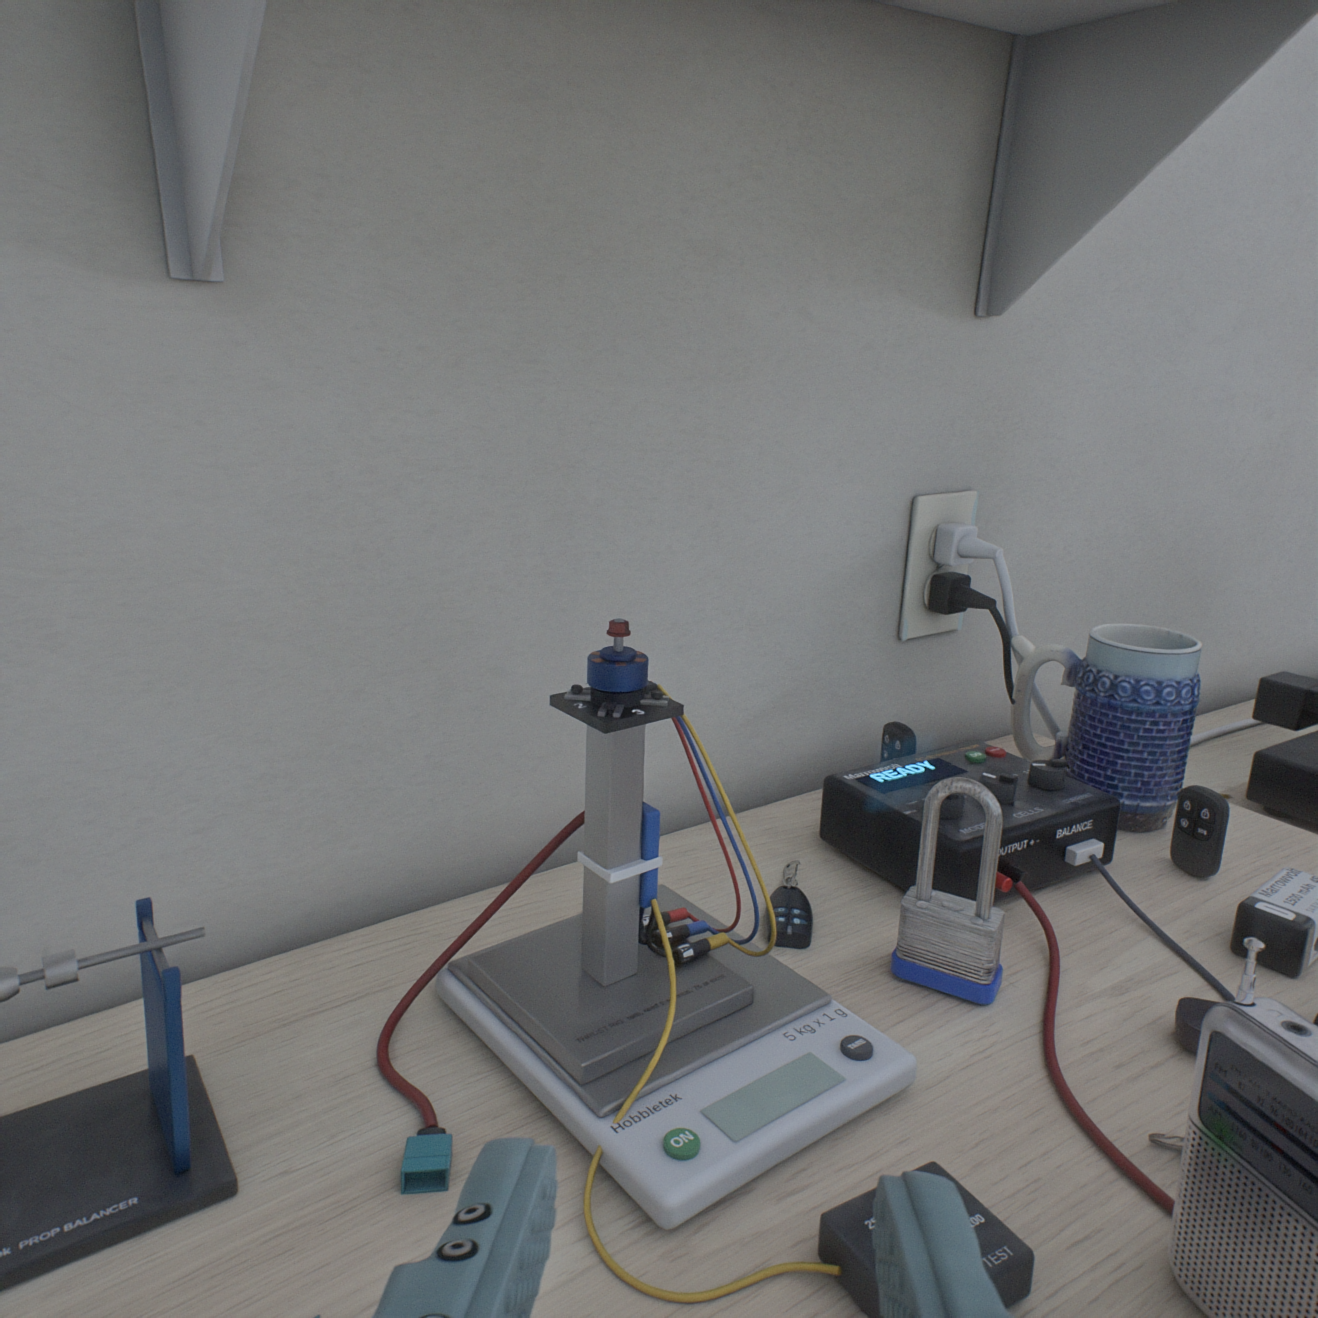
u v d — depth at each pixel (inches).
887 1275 6.22
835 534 32.00
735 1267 16.98
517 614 26.33
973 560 36.02
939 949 23.47
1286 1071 14.84
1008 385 34.75
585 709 19.44
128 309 20.12
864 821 28.23
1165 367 39.32
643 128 25.11
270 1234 17.38
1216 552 44.63
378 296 22.55
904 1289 5.84
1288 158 40.09
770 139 27.19
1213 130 37.24
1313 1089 14.53
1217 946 26.19
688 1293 16.40
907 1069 20.35
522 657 26.72
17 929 21.74
